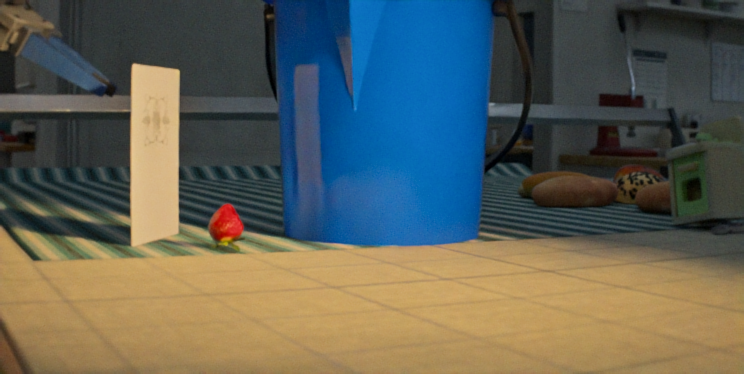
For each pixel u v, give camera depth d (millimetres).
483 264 884
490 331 595
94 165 3284
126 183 1933
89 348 523
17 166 4795
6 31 984
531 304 686
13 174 1966
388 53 986
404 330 597
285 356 524
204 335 570
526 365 509
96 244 965
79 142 3249
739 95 4686
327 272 826
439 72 1002
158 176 1021
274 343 555
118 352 517
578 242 1053
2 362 480
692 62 4528
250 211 1362
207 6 3443
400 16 983
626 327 604
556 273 830
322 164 1014
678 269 850
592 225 1225
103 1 3268
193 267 837
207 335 570
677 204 1225
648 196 1392
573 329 600
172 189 1062
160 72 1019
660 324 611
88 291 701
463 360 520
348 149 1001
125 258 878
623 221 1278
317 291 732
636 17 4346
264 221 1229
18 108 1519
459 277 808
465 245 1022
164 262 861
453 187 1027
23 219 1182
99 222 1173
